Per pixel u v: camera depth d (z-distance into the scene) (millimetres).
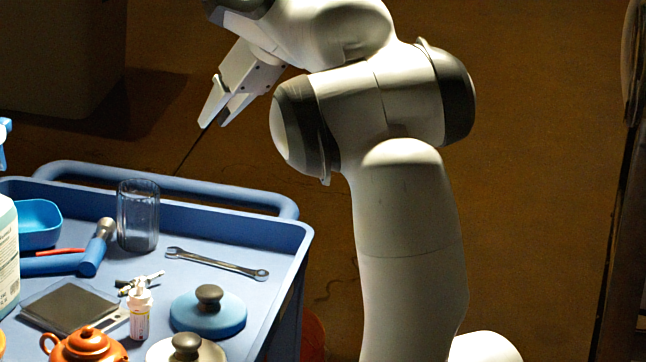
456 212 1701
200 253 2521
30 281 2395
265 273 2484
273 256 2539
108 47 4632
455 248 1697
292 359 2604
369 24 1745
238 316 2346
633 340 2677
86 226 2548
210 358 2246
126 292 2391
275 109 1702
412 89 1706
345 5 1740
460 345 1800
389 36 1760
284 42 1856
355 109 1688
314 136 1680
